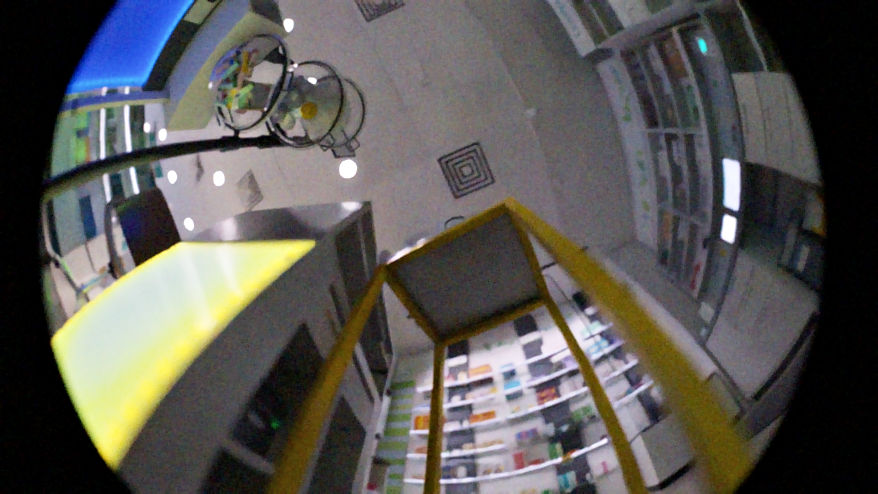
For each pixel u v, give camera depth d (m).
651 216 2.013
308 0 1.583
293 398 0.348
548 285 2.915
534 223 0.385
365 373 0.557
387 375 0.790
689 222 1.198
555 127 2.173
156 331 0.108
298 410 0.324
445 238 0.619
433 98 2.166
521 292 0.703
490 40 1.827
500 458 1.460
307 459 0.167
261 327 0.216
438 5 1.695
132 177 0.603
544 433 1.378
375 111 2.240
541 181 2.420
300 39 1.843
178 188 2.660
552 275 2.855
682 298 1.346
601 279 0.193
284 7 1.581
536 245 2.710
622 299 0.157
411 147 2.379
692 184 1.072
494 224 0.626
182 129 0.457
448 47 1.923
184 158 2.427
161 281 0.202
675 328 1.245
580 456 1.054
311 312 0.343
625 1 0.504
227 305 0.184
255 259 0.303
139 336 0.086
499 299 0.717
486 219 0.593
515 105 2.129
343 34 1.857
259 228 0.464
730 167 0.549
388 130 2.318
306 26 1.769
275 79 2.048
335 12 1.713
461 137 2.310
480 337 3.233
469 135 2.297
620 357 1.690
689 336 1.015
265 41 0.422
